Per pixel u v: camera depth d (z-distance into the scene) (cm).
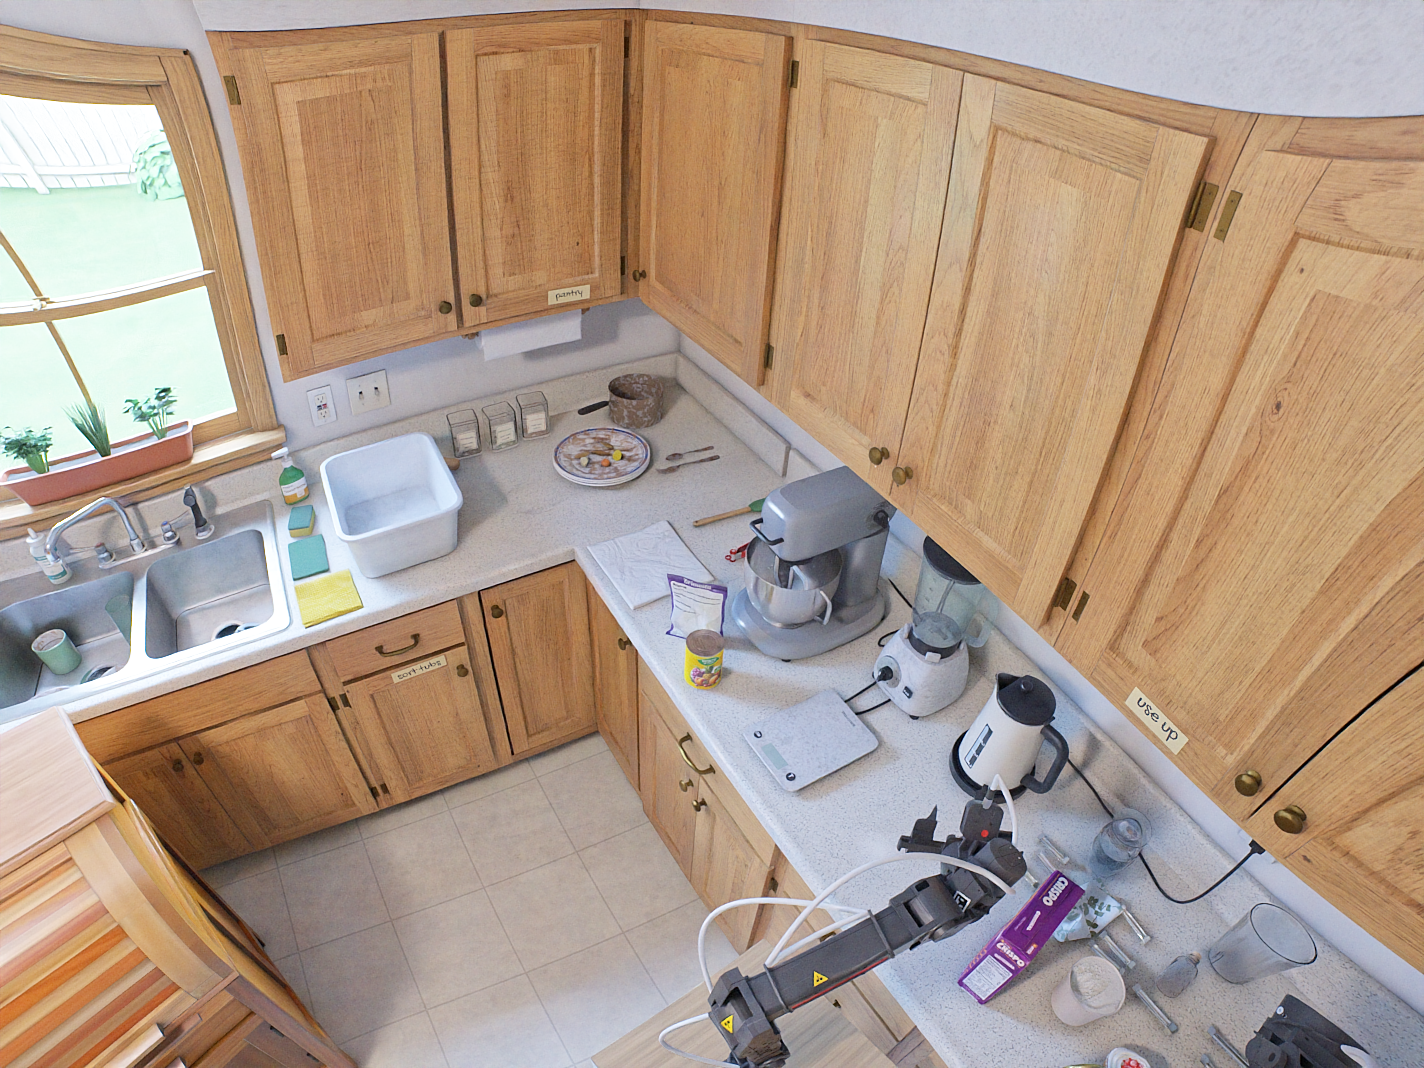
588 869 221.2
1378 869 70.7
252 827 193.4
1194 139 65.7
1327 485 64.7
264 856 210.8
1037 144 83.6
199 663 155.8
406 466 206.4
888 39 98.7
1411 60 52.9
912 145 101.8
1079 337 88.7
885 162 107.3
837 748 148.5
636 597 180.3
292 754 186.9
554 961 196.8
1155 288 76.0
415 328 171.7
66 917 99.8
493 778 244.2
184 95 138.4
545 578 200.7
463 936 200.0
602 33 149.7
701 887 198.1
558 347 231.9
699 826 182.6
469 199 159.8
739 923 180.0
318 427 205.1
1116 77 69.9
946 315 107.8
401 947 194.6
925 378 116.0
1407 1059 102.4
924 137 98.6
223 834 188.9
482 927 203.0
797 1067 105.2
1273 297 64.8
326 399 201.0
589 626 219.3
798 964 77.9
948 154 96.1
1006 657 159.8
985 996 106.3
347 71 128.8
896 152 104.6
